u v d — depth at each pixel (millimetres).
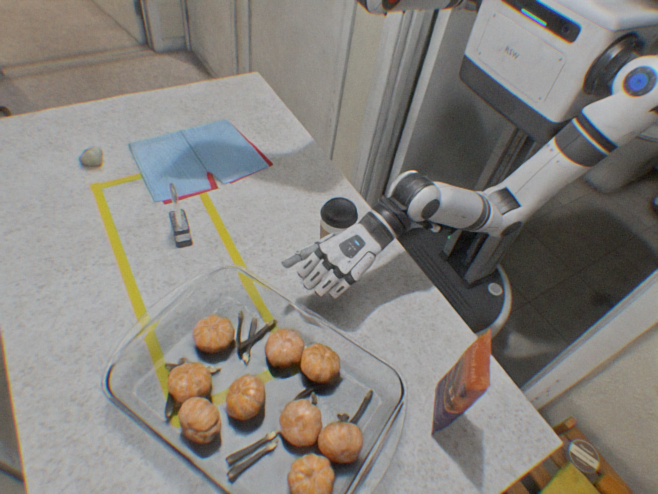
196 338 644
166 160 923
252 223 849
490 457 626
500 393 691
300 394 636
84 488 537
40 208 805
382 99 1330
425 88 1317
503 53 883
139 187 871
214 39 2376
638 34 748
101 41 2742
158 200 849
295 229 854
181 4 2596
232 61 2226
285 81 1839
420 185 668
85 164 870
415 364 705
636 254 2134
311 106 1726
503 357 1672
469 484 599
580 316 1845
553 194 849
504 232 899
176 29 2707
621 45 723
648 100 697
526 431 657
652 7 749
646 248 2172
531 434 655
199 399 565
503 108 931
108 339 664
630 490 1006
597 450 1059
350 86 1456
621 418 994
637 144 2074
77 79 2453
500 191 891
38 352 636
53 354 637
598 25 713
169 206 849
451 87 1378
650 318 841
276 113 1087
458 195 746
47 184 844
